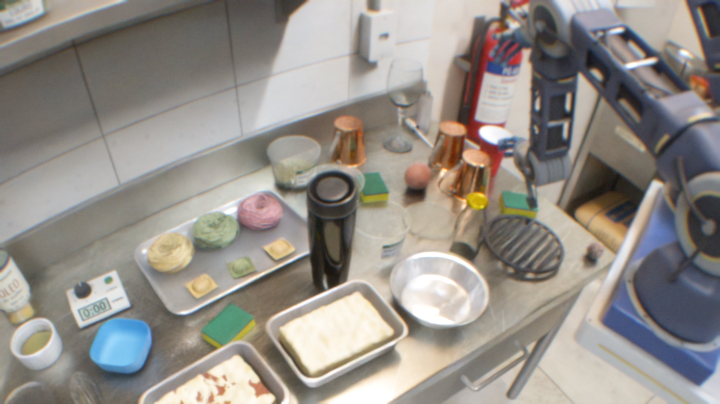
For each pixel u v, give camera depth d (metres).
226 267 0.999
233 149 1.077
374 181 1.095
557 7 0.503
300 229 1.049
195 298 0.961
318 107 1.132
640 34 1.520
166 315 0.944
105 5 0.494
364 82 1.139
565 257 1.008
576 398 1.841
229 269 0.987
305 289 0.966
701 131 0.414
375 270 0.988
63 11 0.500
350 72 1.094
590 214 2.151
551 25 0.533
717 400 0.545
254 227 1.030
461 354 0.886
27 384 0.862
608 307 0.598
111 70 0.801
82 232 1.018
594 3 0.494
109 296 0.926
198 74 0.906
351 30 0.997
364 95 1.164
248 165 1.136
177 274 0.994
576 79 0.642
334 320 0.877
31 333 0.908
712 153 0.411
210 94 0.958
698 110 0.421
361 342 0.850
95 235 1.044
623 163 1.772
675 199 0.665
